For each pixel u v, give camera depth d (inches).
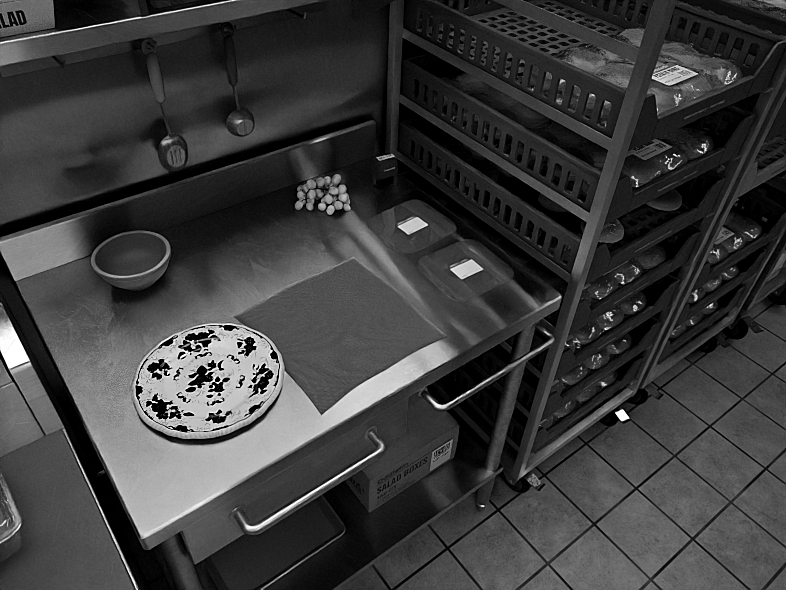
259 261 55.06
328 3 56.64
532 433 68.11
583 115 47.99
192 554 41.61
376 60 63.40
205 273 53.63
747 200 90.34
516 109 61.18
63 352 46.69
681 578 72.97
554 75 48.52
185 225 58.29
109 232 54.49
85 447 68.93
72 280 52.31
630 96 42.68
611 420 85.61
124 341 47.71
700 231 66.12
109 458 40.49
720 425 88.88
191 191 57.12
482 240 58.56
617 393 92.21
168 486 39.24
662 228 59.00
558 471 82.37
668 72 51.57
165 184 56.87
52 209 51.95
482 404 76.12
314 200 61.10
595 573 72.92
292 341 48.35
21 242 50.37
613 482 81.57
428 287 53.54
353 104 64.75
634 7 66.26
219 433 41.19
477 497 76.07
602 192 47.69
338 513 66.70
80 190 52.47
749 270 85.64
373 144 67.47
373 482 63.17
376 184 64.57
